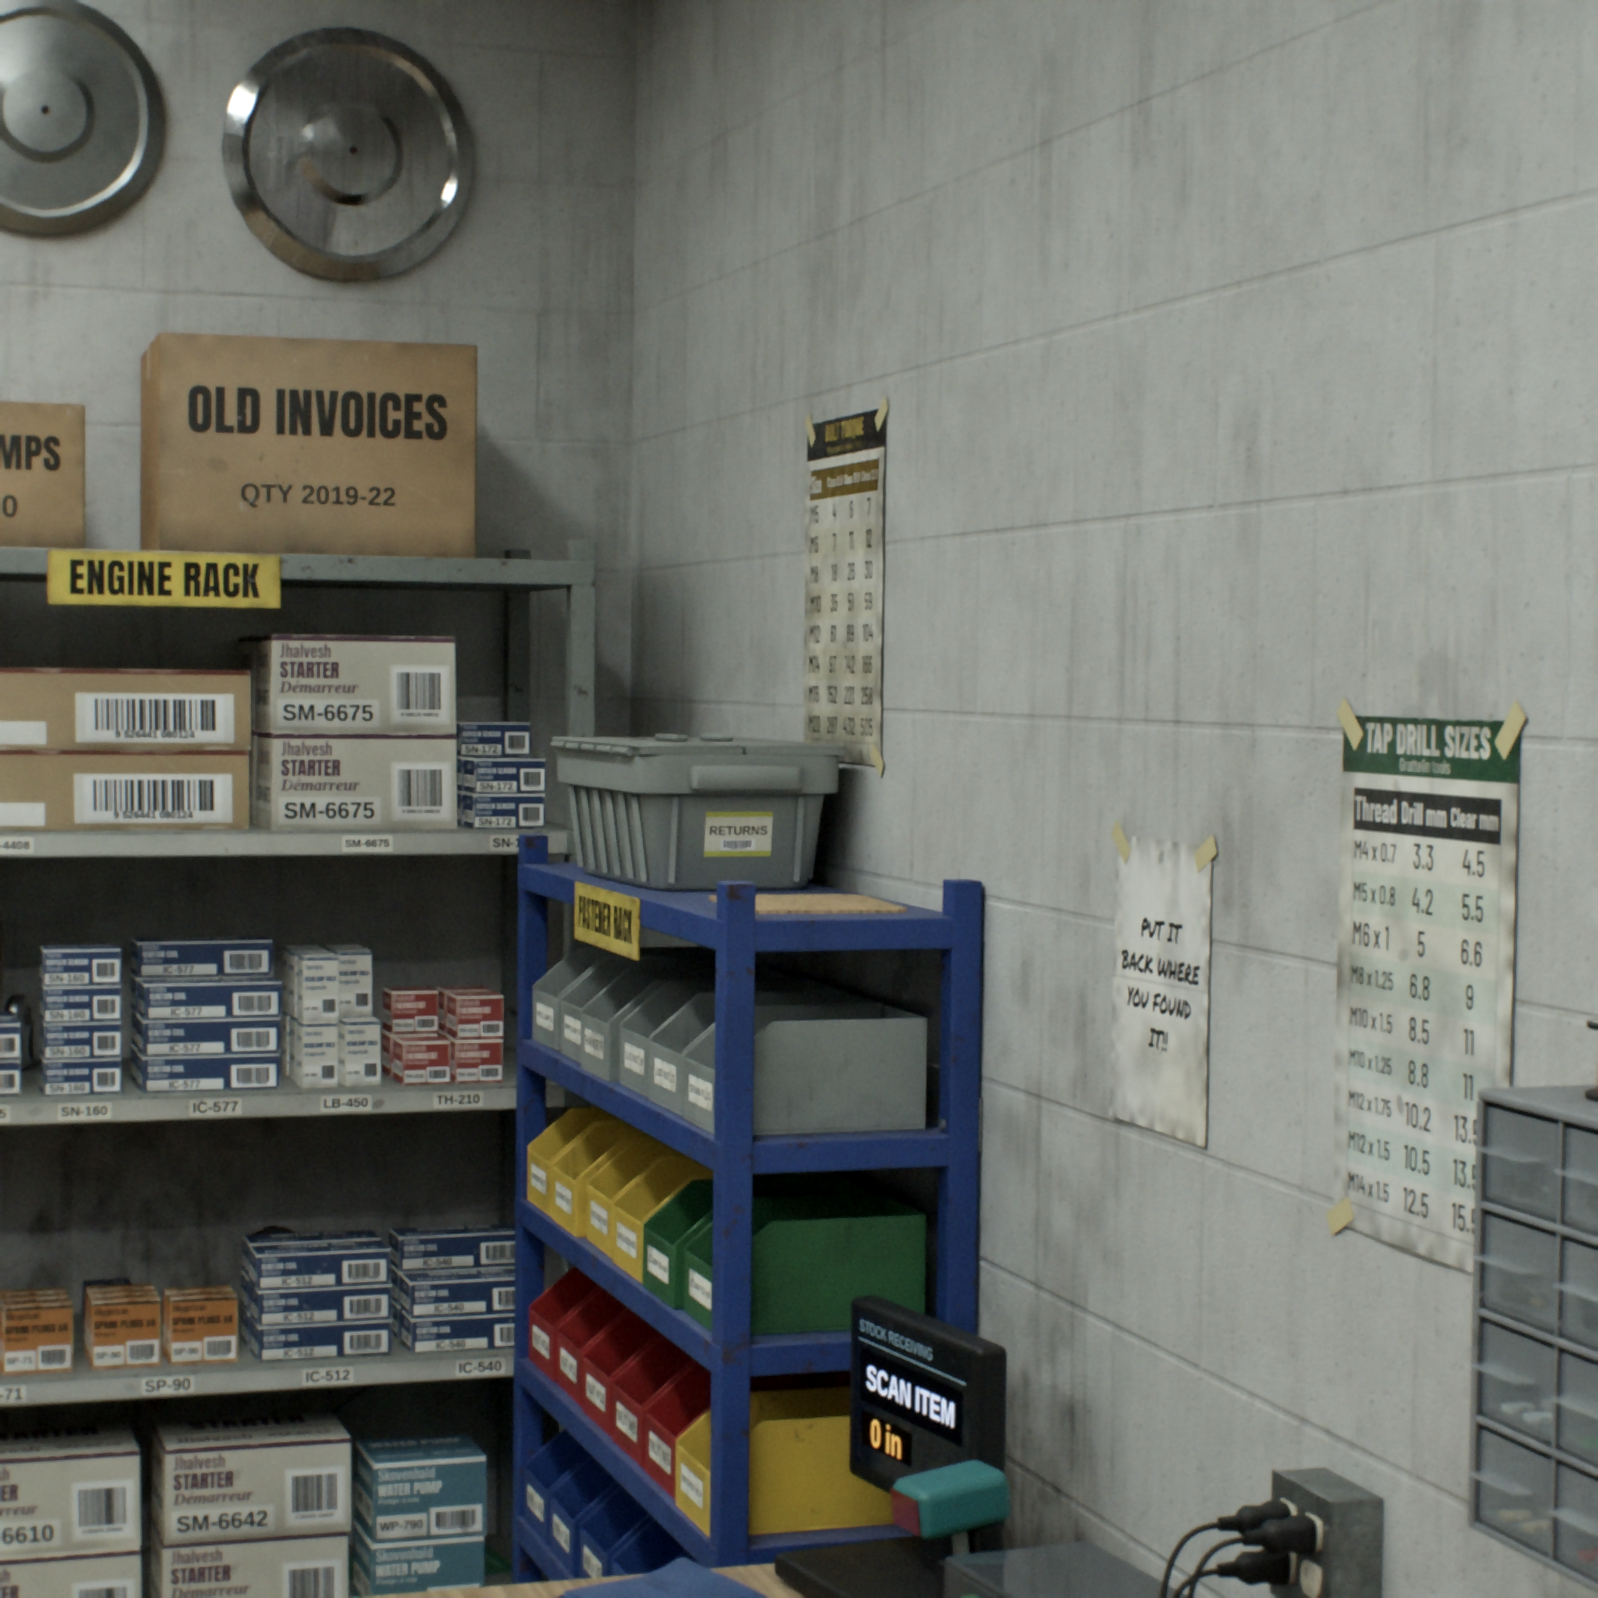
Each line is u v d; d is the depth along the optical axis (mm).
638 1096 3677
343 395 4283
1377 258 2556
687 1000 3804
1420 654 2488
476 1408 4824
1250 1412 2781
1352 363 2597
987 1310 3396
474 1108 4342
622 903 3698
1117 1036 3053
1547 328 2307
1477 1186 2091
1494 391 2380
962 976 3391
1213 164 2852
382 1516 4348
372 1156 4757
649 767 3689
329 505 4285
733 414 4315
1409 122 2505
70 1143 4616
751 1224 3329
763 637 4182
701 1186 3661
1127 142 3036
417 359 4309
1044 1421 3241
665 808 3709
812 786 3753
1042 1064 3245
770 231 4150
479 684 4777
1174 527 2933
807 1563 3181
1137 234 3013
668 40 4636
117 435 4593
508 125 4754
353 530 4295
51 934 4594
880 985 3731
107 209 4554
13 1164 4591
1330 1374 2636
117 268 4583
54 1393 4180
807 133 3998
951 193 3499
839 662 3867
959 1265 3405
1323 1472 2627
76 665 4589
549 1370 4129
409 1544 4367
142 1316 4249
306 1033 4295
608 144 4804
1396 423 2526
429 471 4321
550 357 4790
